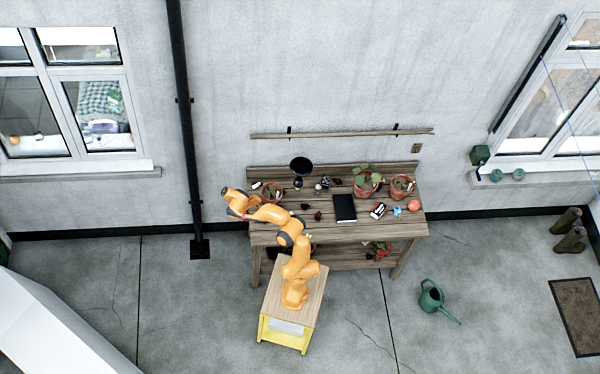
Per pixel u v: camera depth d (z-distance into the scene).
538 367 4.563
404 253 4.448
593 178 4.563
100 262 4.711
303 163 3.966
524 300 4.848
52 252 4.721
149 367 4.318
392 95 3.615
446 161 4.343
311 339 4.528
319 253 4.624
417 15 3.066
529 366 4.561
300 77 3.390
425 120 3.874
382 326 4.630
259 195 4.170
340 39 3.160
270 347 4.469
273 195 4.052
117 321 4.475
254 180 4.231
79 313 4.482
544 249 5.115
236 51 3.160
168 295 4.615
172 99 3.444
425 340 4.600
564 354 4.635
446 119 3.888
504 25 3.192
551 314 4.803
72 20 2.870
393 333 4.608
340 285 4.780
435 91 3.623
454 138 4.091
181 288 4.654
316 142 3.967
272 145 3.946
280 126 3.774
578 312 4.822
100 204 4.382
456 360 4.538
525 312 4.793
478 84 3.606
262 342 4.484
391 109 3.736
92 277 4.640
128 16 2.883
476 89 3.646
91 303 4.531
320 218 4.114
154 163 3.991
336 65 3.333
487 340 4.642
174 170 4.089
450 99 3.707
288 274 3.664
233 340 4.474
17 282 3.725
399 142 4.066
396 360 4.504
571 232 4.829
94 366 3.511
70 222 4.568
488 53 3.373
